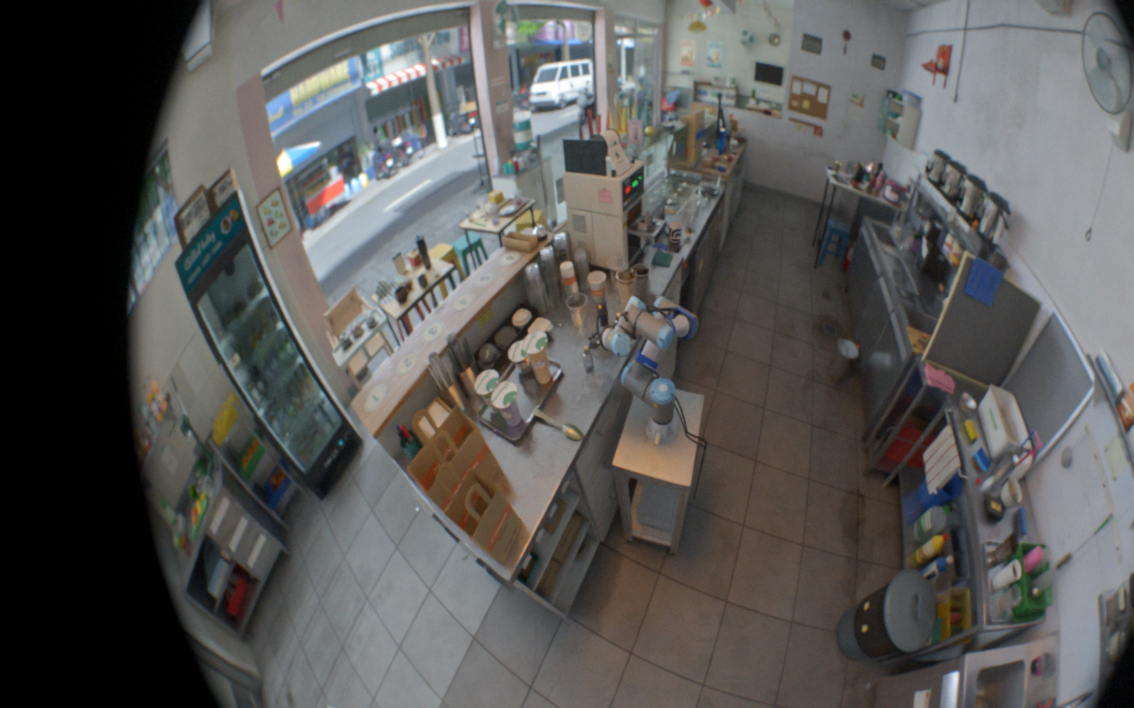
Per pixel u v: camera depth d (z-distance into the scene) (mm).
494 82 2882
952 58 1723
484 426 1036
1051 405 704
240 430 841
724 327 2820
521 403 1111
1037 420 792
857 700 940
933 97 2256
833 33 3341
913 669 947
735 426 2143
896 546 1475
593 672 1155
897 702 685
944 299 1898
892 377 1697
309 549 1109
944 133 2093
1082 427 460
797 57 3794
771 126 4573
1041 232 864
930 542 1125
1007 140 1121
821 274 3501
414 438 882
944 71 1865
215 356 484
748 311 2980
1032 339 945
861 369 2285
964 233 1504
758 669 1156
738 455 1994
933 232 1908
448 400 1006
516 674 1090
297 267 1352
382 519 1467
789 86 4098
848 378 2428
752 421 2169
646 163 2605
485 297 1236
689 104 7474
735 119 4452
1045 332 821
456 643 1120
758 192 5196
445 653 1066
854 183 3029
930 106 2351
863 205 3567
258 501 835
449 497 647
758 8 5483
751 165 5075
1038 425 777
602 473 1314
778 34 5658
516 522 793
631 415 1258
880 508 1664
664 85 7416
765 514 1723
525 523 827
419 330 1092
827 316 2974
